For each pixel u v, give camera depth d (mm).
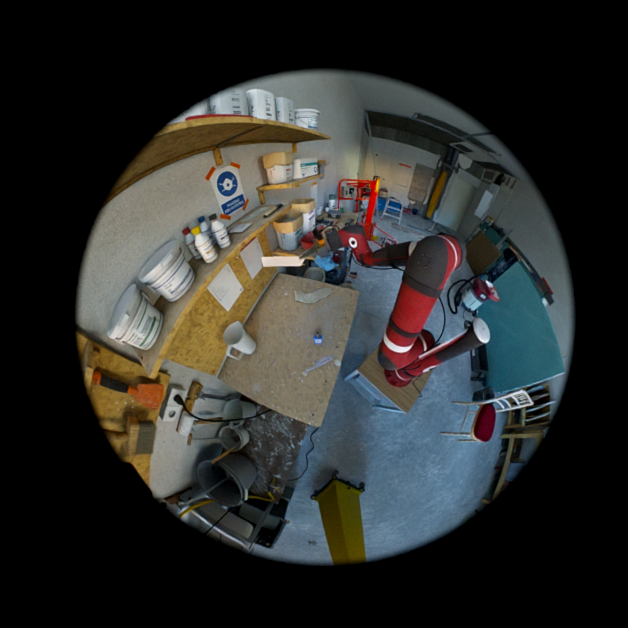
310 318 814
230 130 119
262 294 904
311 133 311
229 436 621
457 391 1221
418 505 521
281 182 479
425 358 513
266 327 781
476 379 1221
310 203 763
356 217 1306
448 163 1855
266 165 397
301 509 624
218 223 302
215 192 322
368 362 834
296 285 936
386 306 1831
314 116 272
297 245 835
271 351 713
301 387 629
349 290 919
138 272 183
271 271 902
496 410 646
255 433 748
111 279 101
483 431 572
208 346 533
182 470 262
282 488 536
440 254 220
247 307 769
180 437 333
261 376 646
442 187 2752
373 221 3192
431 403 1196
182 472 255
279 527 314
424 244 240
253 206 540
